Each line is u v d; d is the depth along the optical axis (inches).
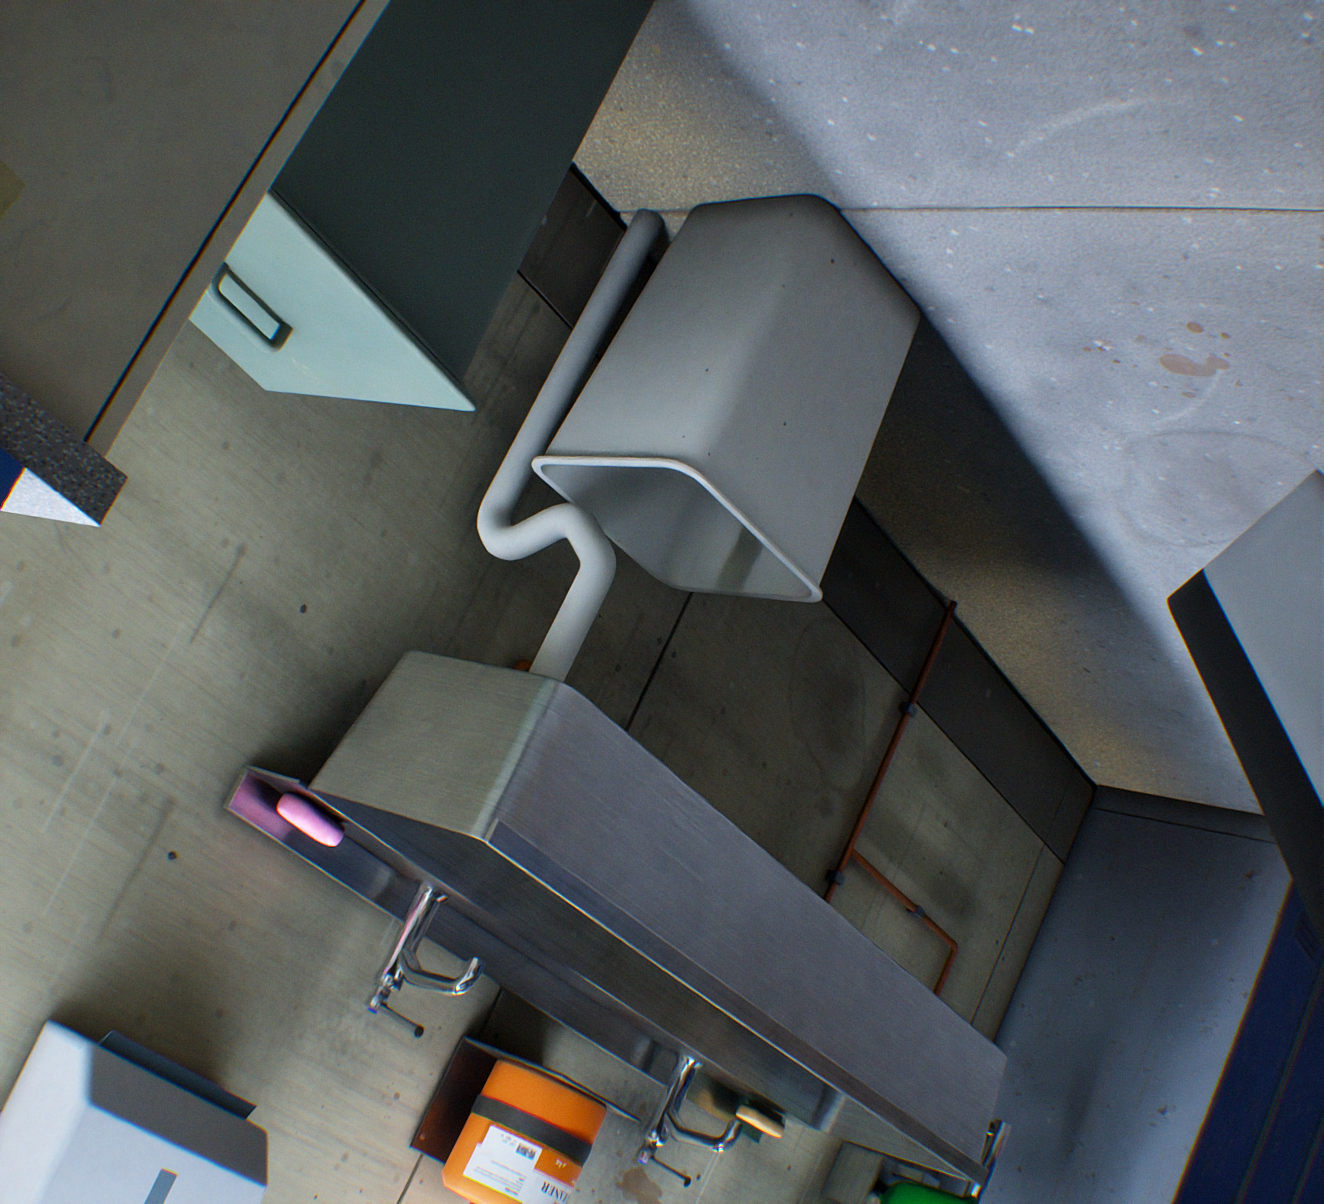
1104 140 75.55
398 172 68.64
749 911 87.33
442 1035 95.28
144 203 51.35
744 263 88.51
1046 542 110.54
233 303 73.32
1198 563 104.39
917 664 122.88
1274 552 2.33
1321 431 87.08
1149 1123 125.67
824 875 117.93
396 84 68.01
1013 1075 133.41
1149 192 77.25
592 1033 102.75
